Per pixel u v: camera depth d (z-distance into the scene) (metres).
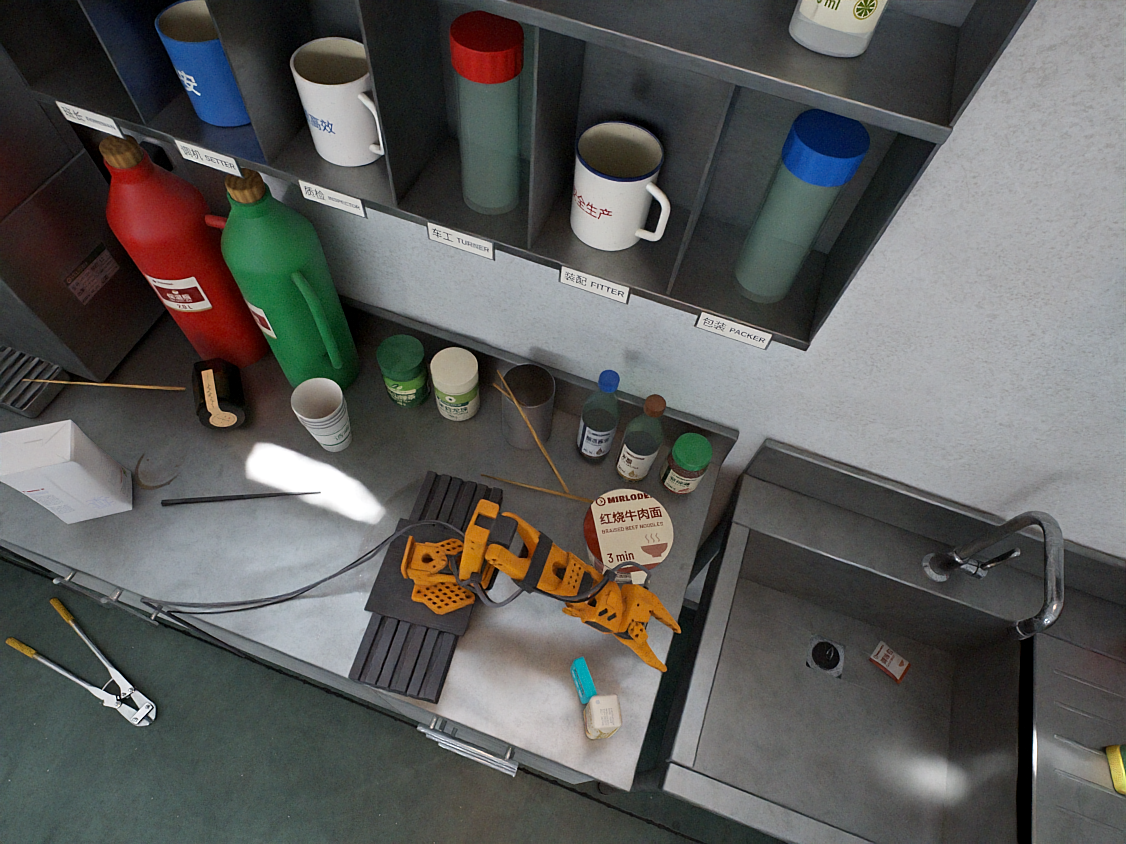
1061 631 0.995
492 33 0.538
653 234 0.637
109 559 0.934
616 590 0.788
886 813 1.044
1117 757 0.897
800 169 0.517
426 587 0.887
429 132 0.680
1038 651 0.978
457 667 0.902
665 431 1.052
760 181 0.645
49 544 0.938
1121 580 0.966
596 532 0.903
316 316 0.872
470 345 1.046
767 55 0.448
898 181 0.504
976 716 1.056
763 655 1.146
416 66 0.610
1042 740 0.918
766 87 0.444
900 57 0.460
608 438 1.003
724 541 1.033
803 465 1.001
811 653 1.154
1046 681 0.958
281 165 0.684
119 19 0.629
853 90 0.437
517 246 0.657
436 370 1.000
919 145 0.481
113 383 1.044
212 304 0.963
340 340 1.007
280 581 0.939
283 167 0.683
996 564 0.948
